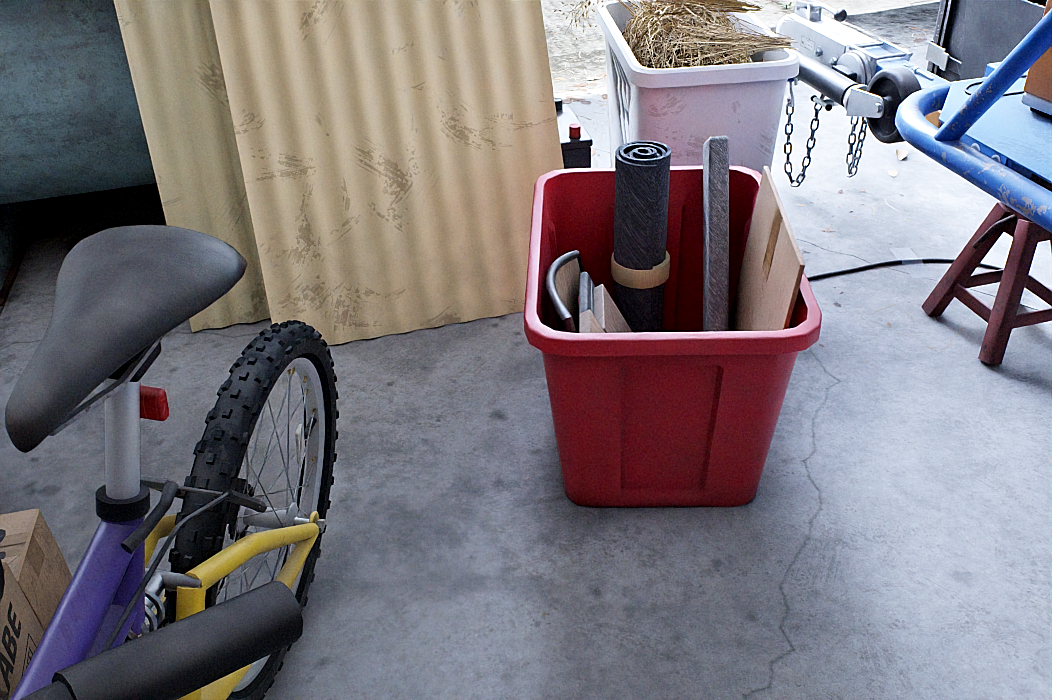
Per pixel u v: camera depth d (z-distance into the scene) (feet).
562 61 11.337
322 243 6.221
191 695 2.800
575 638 4.262
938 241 7.222
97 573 2.348
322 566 4.690
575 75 10.880
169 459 5.428
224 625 1.341
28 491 5.247
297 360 3.786
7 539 3.932
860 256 7.077
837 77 6.794
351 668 4.176
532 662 4.164
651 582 4.518
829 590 4.433
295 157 6.143
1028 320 5.840
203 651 1.304
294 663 4.211
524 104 6.394
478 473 5.219
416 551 4.748
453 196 6.390
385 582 4.586
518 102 6.404
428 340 6.359
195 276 2.347
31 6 6.054
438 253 6.442
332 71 6.111
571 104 10.079
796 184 8.178
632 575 4.559
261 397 3.288
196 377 6.106
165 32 5.977
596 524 4.855
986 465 5.106
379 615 4.418
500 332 6.405
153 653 1.266
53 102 6.233
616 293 5.658
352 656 4.230
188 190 6.252
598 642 4.239
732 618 4.320
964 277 6.105
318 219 6.196
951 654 4.110
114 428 2.363
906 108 5.158
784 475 5.105
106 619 2.482
